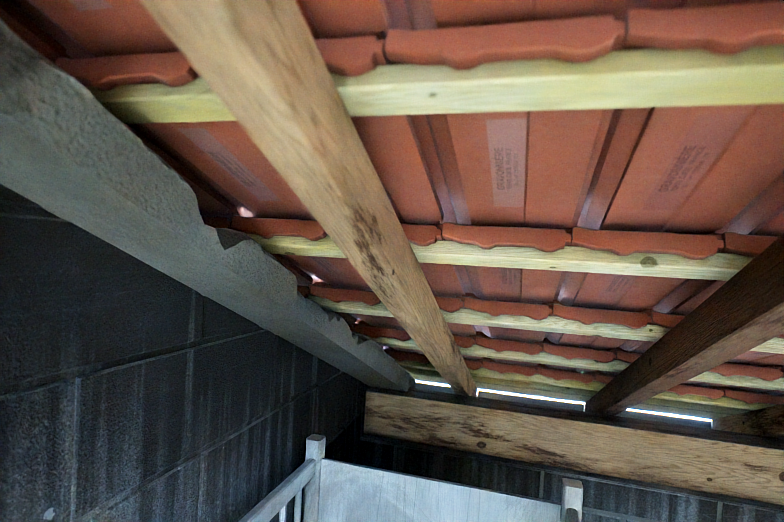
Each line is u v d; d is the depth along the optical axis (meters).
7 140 0.407
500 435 1.607
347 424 1.588
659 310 1.028
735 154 0.485
